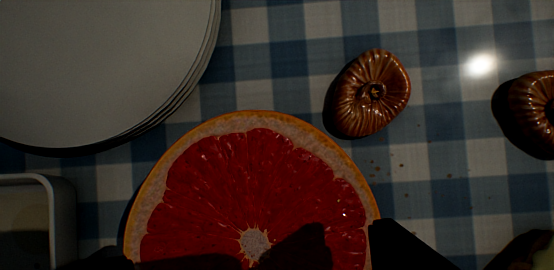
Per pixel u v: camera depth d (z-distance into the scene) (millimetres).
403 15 184
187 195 125
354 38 185
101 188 187
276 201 127
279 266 130
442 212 179
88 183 188
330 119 184
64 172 188
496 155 179
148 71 160
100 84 156
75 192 181
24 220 183
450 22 183
